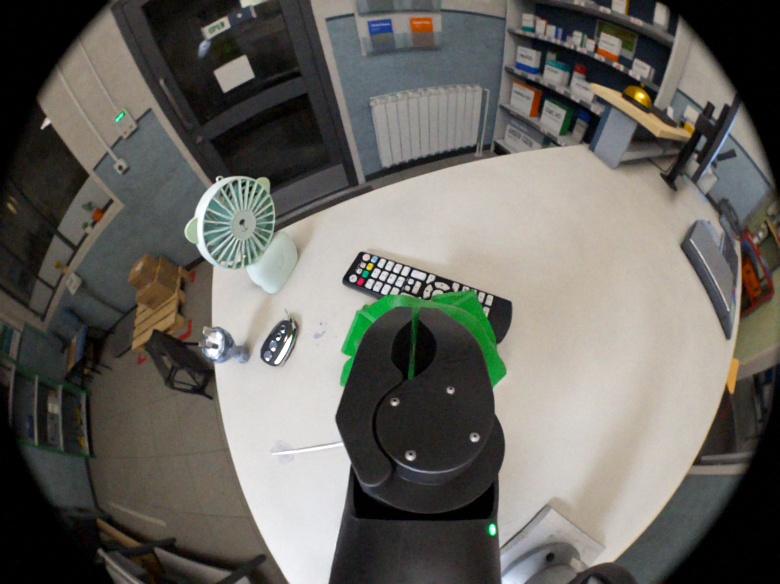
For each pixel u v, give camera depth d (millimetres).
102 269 1021
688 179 352
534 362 216
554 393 196
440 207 330
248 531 703
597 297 235
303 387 236
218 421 1046
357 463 61
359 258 288
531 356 220
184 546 528
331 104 1146
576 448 161
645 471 110
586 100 757
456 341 117
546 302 244
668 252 240
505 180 349
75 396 951
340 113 1224
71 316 865
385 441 68
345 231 330
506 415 197
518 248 283
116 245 1007
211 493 811
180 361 902
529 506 143
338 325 265
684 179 350
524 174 354
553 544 99
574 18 435
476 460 70
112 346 1422
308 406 225
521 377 212
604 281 242
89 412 1017
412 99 1205
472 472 65
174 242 1365
